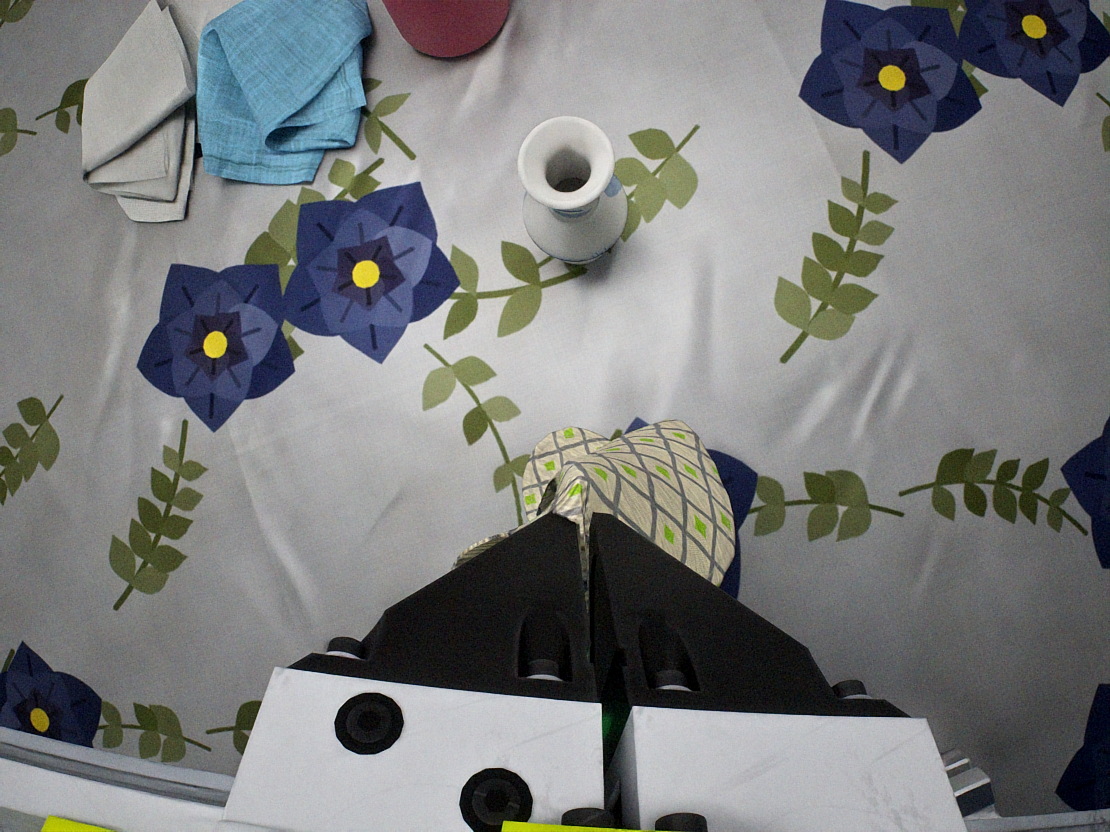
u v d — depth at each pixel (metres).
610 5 0.387
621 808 0.088
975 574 0.350
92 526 0.403
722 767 0.080
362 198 0.395
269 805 0.069
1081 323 0.351
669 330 0.374
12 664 0.404
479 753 0.078
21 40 0.431
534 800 0.074
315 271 0.396
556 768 0.077
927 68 0.367
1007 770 0.341
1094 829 0.089
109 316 0.409
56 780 0.075
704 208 0.375
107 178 0.393
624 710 0.090
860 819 0.075
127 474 0.402
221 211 0.404
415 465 0.384
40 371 0.412
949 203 0.362
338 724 0.078
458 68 0.394
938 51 0.367
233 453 0.395
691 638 0.105
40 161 0.422
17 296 0.417
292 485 0.390
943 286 0.360
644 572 0.125
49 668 0.401
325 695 0.081
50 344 0.413
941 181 0.363
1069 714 0.339
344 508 0.386
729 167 0.375
